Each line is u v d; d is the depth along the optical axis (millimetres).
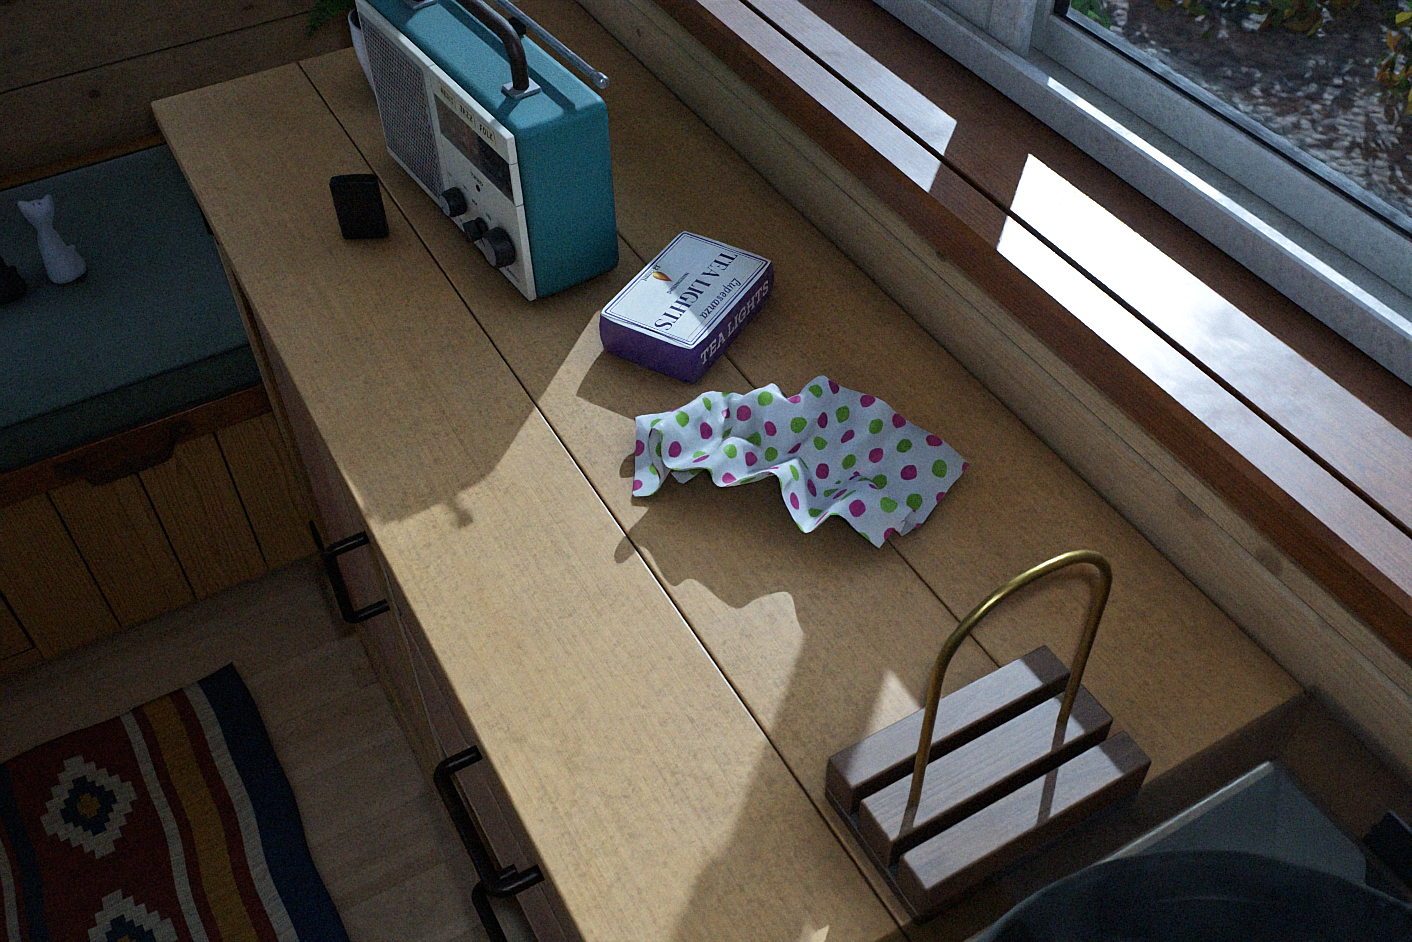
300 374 997
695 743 767
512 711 785
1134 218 863
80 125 1922
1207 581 835
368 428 955
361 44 1221
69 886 1565
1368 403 739
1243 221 812
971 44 980
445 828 1615
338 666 1785
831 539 874
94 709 1744
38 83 1859
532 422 956
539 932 1037
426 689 1125
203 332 1555
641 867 714
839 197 1067
